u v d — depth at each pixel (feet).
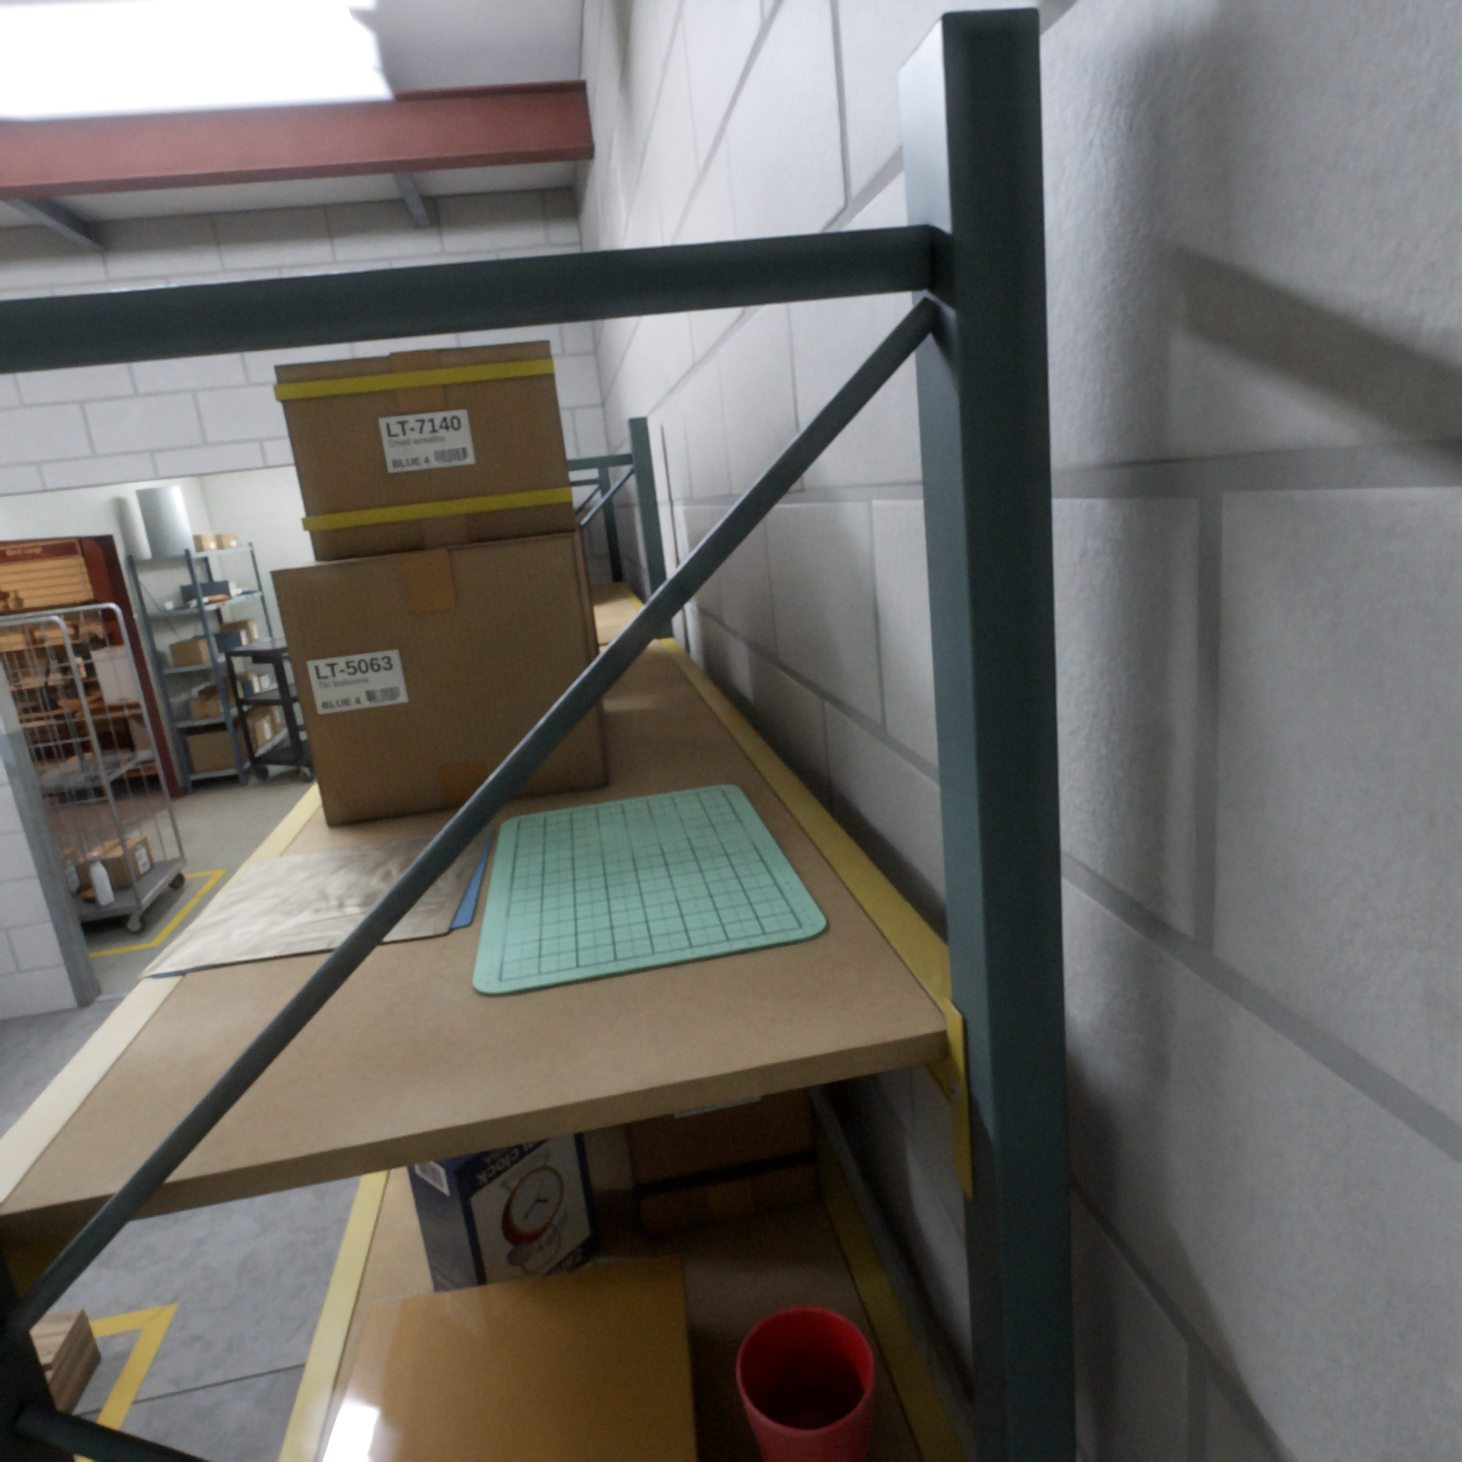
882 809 2.704
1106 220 1.279
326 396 3.196
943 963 1.917
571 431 12.542
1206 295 1.112
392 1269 3.243
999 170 1.212
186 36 5.081
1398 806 0.949
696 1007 1.853
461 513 3.336
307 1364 2.913
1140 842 1.423
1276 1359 1.279
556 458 3.352
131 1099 1.762
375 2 7.232
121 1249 8.488
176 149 7.959
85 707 14.589
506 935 2.246
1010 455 1.297
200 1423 6.706
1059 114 1.351
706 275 1.243
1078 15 1.275
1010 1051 1.512
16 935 12.848
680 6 3.868
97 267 11.288
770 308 3.125
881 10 1.909
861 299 2.258
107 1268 8.279
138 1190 1.397
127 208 10.891
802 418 2.929
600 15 6.546
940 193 1.238
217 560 28.762
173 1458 1.526
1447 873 0.905
